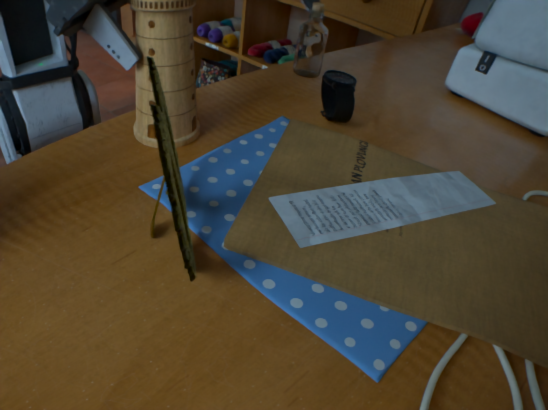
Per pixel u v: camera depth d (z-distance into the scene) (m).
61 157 0.359
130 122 0.397
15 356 0.231
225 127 0.389
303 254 0.274
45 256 0.282
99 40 0.302
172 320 0.248
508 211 0.308
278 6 1.372
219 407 0.213
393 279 0.260
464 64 0.443
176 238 0.291
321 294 0.258
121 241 0.290
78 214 0.309
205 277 0.269
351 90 0.363
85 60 2.373
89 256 0.281
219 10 1.610
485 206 0.314
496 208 0.312
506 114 0.432
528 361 0.216
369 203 0.310
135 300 0.257
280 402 0.214
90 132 0.386
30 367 0.227
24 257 0.281
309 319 0.245
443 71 0.550
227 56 1.846
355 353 0.230
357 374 0.223
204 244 0.287
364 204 0.309
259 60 1.419
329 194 0.316
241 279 0.267
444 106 0.458
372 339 0.235
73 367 0.228
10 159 0.664
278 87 0.455
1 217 0.309
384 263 0.269
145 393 0.218
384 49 0.593
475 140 0.404
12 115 0.593
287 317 0.248
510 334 0.222
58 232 0.297
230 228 0.289
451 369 0.221
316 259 0.271
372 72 0.513
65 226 0.300
